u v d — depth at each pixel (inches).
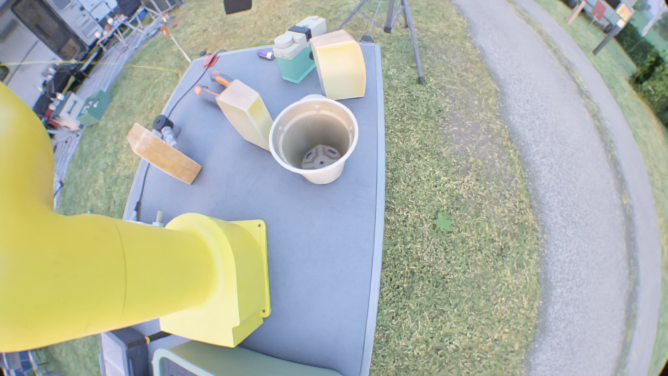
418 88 41.46
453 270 28.67
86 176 41.89
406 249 30.69
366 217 9.71
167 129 10.95
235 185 10.75
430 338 25.17
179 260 4.73
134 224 3.99
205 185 10.90
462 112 39.03
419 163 35.54
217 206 10.40
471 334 24.35
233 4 3.63
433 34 49.73
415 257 30.08
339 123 8.82
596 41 68.88
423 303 27.42
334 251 9.27
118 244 2.92
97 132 48.97
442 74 43.34
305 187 10.44
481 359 22.21
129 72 61.41
